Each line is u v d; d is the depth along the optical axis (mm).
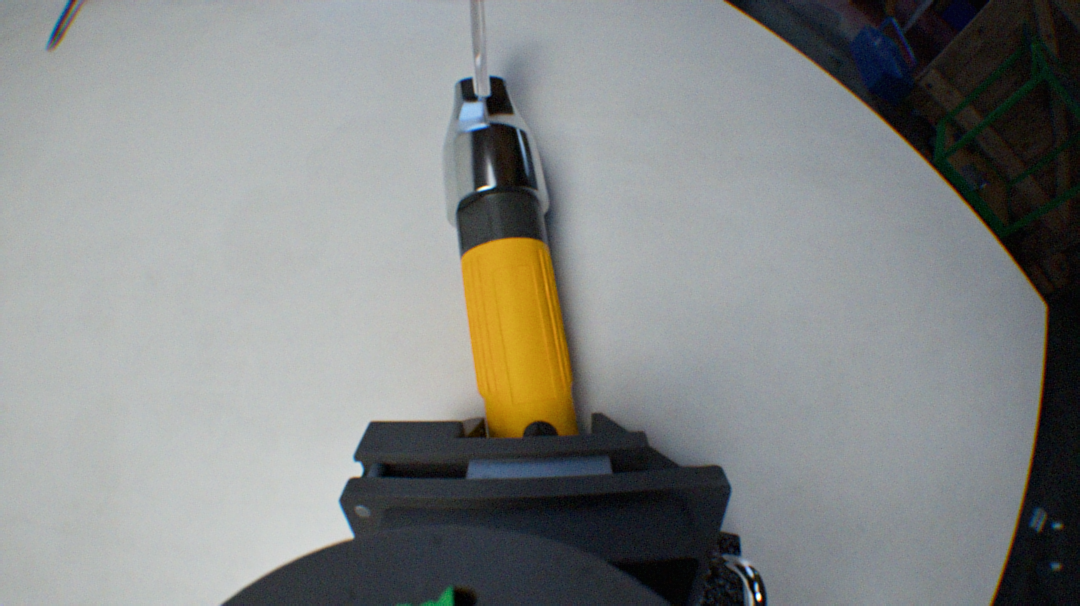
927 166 326
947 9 2483
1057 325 1595
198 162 229
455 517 109
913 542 214
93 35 255
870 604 199
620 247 247
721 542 169
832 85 334
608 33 306
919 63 2079
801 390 235
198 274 208
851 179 297
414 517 109
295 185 232
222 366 196
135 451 174
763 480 216
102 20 262
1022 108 1353
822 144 304
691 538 100
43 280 189
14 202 199
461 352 217
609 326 231
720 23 335
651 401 222
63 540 149
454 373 213
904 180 311
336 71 263
